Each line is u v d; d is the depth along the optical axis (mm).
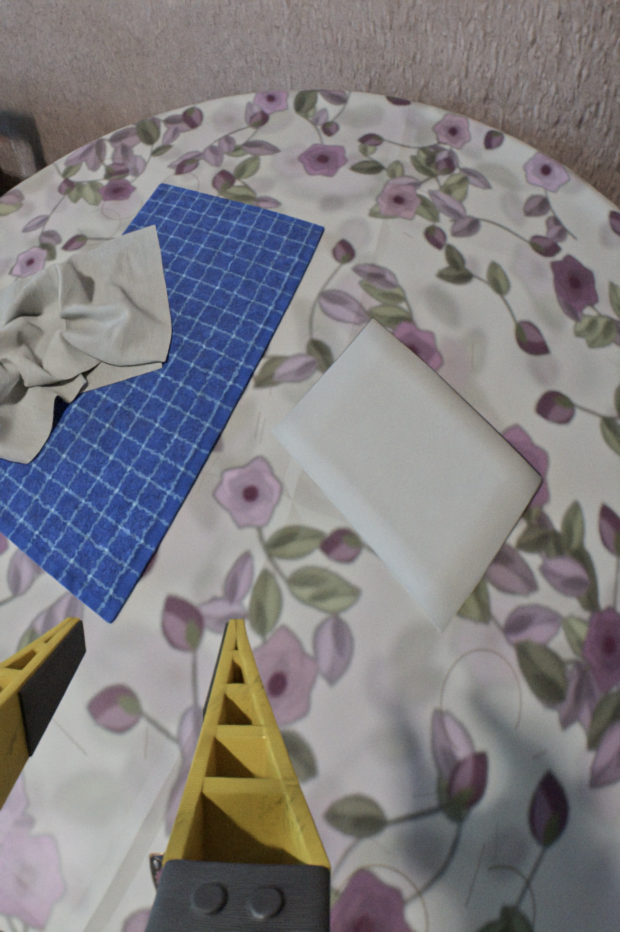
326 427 451
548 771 236
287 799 68
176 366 546
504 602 314
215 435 486
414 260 522
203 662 381
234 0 788
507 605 312
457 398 408
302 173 659
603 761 217
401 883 243
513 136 614
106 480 498
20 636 440
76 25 1014
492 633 307
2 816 355
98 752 366
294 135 710
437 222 539
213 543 434
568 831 206
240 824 72
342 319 514
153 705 375
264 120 752
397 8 629
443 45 615
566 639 276
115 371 566
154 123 819
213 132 773
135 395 542
